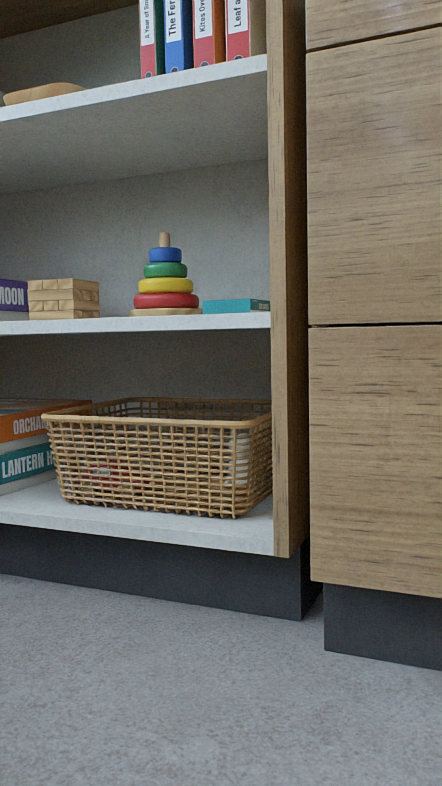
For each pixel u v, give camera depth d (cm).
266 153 101.2
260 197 105.5
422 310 58.3
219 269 109.5
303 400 77.0
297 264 73.6
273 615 79.5
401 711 59.5
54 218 121.7
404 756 53.2
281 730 57.0
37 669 68.4
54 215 121.6
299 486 76.0
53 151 97.7
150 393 117.1
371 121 58.5
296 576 77.8
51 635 76.2
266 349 107.6
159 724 58.3
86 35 115.3
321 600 84.5
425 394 58.9
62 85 85.8
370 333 60.3
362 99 58.6
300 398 75.7
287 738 55.9
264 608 79.9
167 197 112.1
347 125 59.3
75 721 59.0
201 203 109.7
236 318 73.4
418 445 59.6
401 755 53.3
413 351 59.0
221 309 79.4
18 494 97.4
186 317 75.9
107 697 62.8
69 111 80.6
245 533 75.9
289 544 72.5
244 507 85.0
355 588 68.9
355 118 59.0
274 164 68.7
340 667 67.5
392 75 57.4
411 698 61.5
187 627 77.5
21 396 128.8
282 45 67.1
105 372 120.5
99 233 118.1
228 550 81.1
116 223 116.5
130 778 51.2
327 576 64.3
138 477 84.9
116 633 76.4
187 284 90.4
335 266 61.0
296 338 73.7
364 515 62.2
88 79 116.0
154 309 87.9
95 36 114.6
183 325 76.2
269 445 86.3
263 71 69.6
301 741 55.4
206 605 83.1
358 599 68.9
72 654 71.5
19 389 128.8
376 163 58.7
